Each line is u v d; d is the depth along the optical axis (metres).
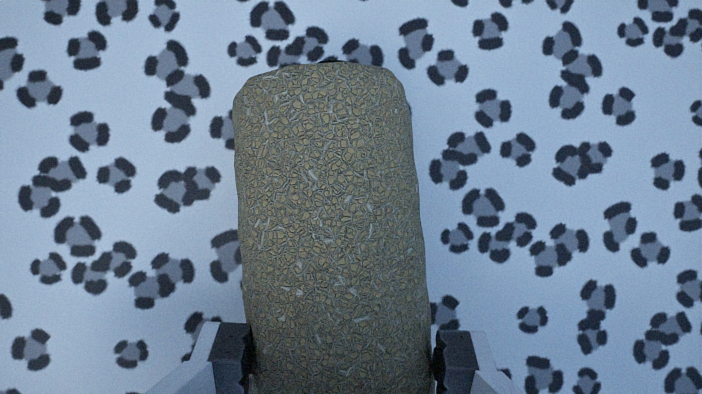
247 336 0.149
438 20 0.199
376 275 0.139
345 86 0.139
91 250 0.190
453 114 0.199
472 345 0.147
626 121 0.204
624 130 0.204
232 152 0.194
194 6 0.193
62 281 0.189
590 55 0.203
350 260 0.137
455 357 0.143
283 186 0.139
